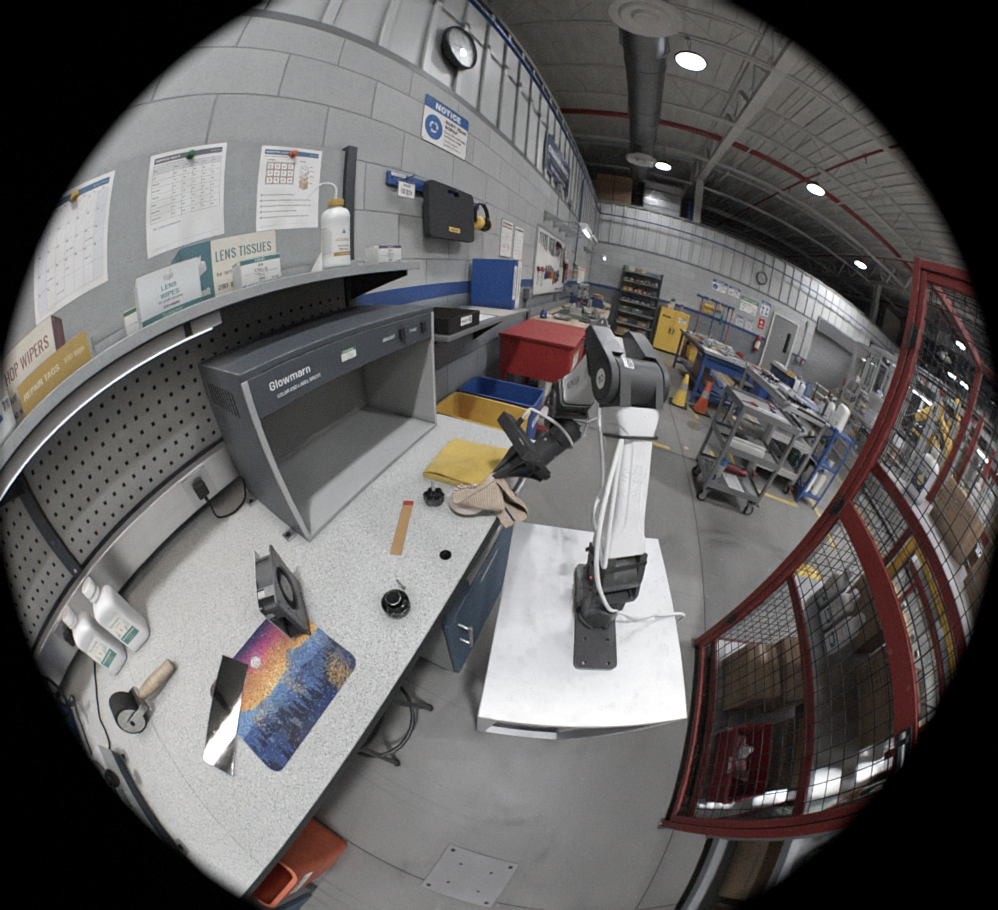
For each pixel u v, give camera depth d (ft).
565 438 1.989
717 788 1.248
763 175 9.022
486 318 4.203
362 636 1.294
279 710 0.823
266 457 1.302
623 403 1.072
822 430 5.425
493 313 4.622
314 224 1.912
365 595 1.501
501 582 4.047
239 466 1.766
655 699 1.004
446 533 1.948
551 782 2.144
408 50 1.106
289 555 1.617
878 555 0.855
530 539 1.870
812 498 6.228
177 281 0.690
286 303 2.064
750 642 3.197
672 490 6.980
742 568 4.841
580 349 7.642
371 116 1.627
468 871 0.940
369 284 2.581
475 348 6.442
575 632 1.337
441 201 3.202
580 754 2.459
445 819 1.638
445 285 4.560
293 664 1.058
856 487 1.354
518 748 2.577
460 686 3.289
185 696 0.590
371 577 1.606
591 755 2.429
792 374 11.320
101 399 0.625
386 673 1.153
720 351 11.344
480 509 2.044
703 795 1.314
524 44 4.281
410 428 2.923
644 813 1.502
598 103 9.306
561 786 2.082
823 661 1.193
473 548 1.865
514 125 4.137
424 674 3.376
